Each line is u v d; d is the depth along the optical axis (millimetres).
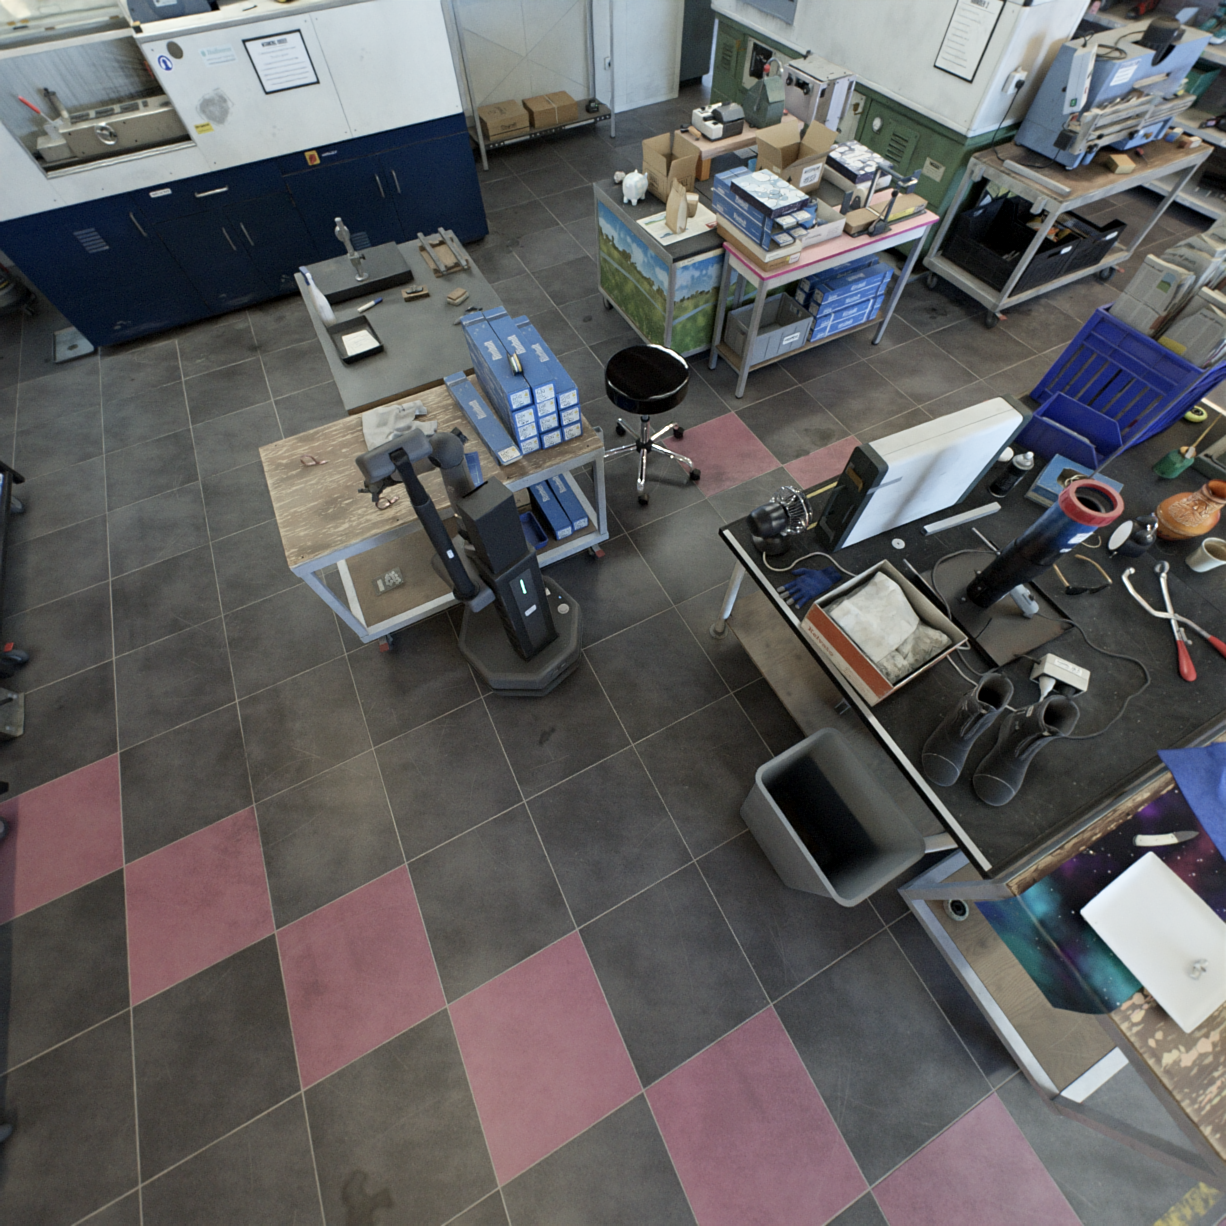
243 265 3778
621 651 2574
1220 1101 1158
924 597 1619
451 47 3374
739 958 1959
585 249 4321
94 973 1993
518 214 4623
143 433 3414
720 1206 1649
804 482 3059
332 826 2222
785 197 2574
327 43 3126
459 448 1507
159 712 2489
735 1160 1698
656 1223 1635
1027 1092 1757
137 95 3280
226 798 2290
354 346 2504
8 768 2381
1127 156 3219
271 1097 1805
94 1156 1746
